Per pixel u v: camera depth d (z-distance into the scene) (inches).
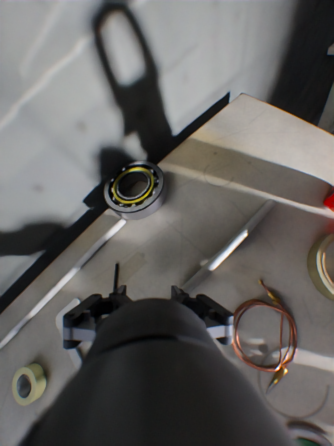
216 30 9.59
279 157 10.98
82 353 9.71
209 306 5.96
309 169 10.19
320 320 7.50
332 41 20.71
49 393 9.26
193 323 3.16
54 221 11.77
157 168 11.70
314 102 35.13
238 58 12.36
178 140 14.77
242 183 11.01
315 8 13.69
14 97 6.13
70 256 12.31
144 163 12.13
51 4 5.01
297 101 27.40
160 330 2.55
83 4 5.51
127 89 8.98
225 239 10.09
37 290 12.03
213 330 4.98
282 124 11.81
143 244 11.24
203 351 2.03
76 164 10.11
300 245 8.91
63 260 12.34
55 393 9.19
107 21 6.32
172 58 9.26
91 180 11.67
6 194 8.36
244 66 13.41
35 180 9.00
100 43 6.73
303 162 10.45
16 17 4.72
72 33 5.93
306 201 9.60
